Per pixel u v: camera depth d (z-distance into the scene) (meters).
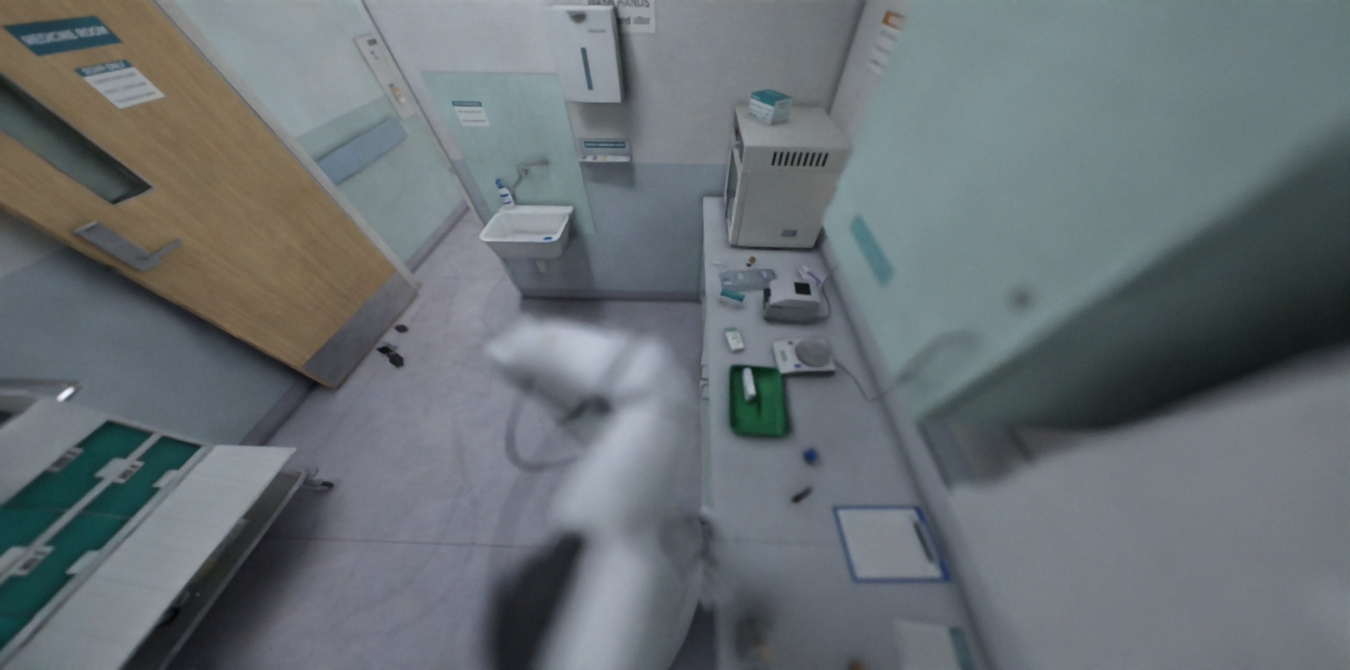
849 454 0.923
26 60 1.063
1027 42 0.338
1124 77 0.262
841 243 0.733
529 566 0.261
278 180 1.716
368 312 2.230
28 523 0.920
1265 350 0.325
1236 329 0.301
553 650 0.194
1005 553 0.352
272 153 1.686
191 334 1.557
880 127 0.595
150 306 1.435
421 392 2.054
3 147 1.036
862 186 0.651
